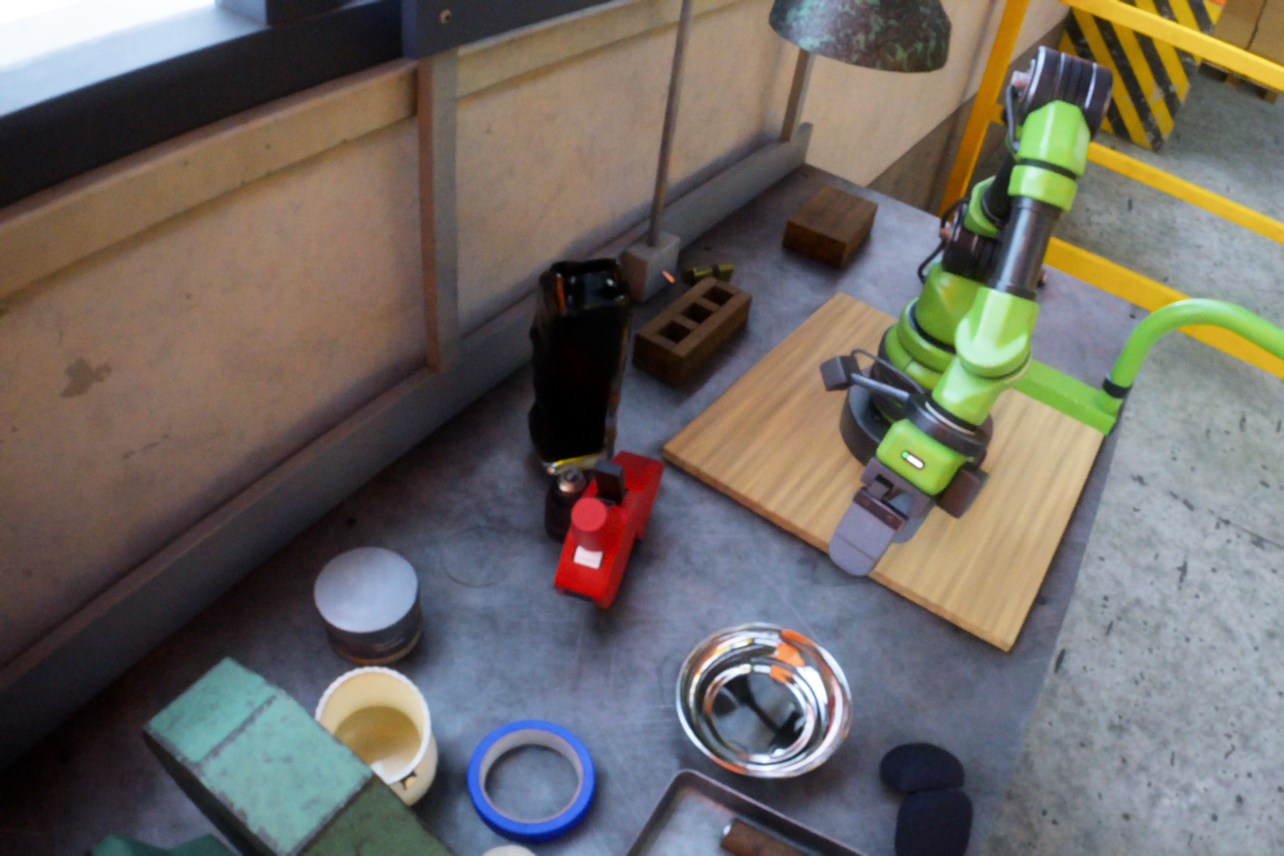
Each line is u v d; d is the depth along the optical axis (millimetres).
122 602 575
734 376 1097
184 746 362
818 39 636
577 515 672
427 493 841
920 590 860
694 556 858
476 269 960
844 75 1802
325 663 664
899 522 606
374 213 774
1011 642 827
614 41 954
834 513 922
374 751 608
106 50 495
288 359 741
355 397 851
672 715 711
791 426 1019
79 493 565
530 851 585
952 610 846
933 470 608
